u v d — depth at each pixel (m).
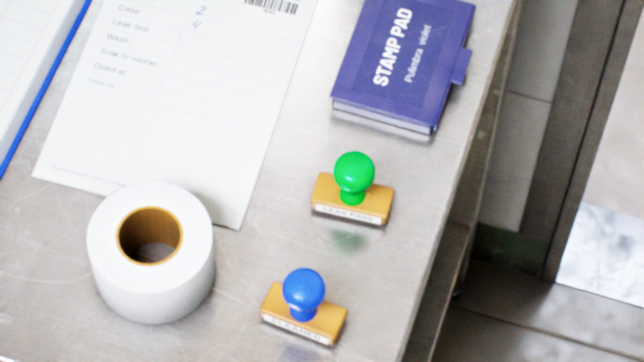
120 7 1.213
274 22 1.209
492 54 1.200
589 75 1.672
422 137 1.167
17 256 1.120
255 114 1.172
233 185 1.146
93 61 1.191
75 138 1.162
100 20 1.208
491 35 1.208
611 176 2.158
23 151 1.158
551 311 2.068
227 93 1.180
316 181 1.133
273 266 1.119
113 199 1.085
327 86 1.186
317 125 1.171
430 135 1.168
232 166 1.153
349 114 1.175
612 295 2.077
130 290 1.055
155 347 1.091
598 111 1.718
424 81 1.169
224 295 1.109
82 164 1.152
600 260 2.099
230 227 1.131
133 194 1.087
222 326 1.099
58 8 1.198
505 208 1.964
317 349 1.092
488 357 2.038
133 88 1.181
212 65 1.191
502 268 2.095
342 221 1.136
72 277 1.114
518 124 1.797
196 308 1.104
